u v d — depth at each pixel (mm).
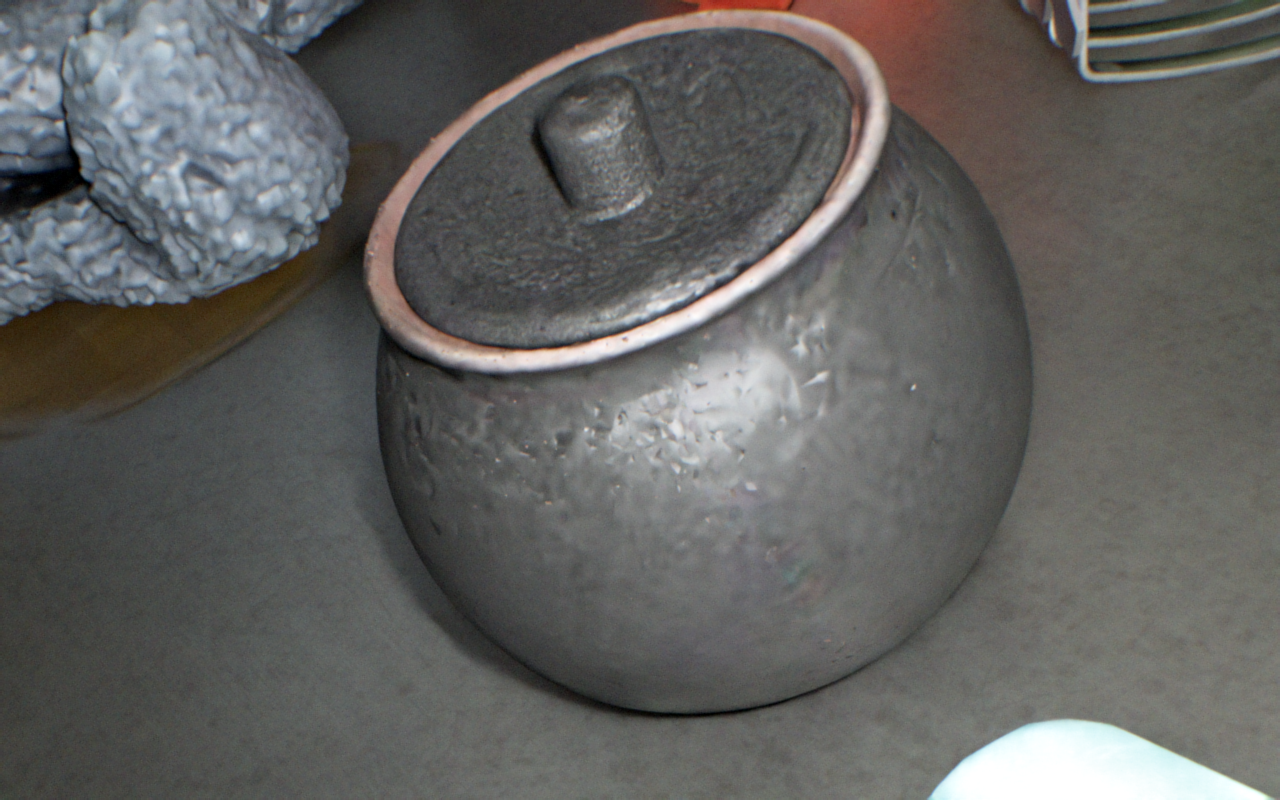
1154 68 348
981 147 371
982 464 260
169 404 424
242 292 441
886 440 247
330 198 429
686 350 239
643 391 242
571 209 260
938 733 285
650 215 253
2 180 460
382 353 276
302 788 330
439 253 262
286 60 424
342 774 328
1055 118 368
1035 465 313
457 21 485
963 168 369
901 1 414
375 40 496
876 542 254
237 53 404
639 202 255
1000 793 121
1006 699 284
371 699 338
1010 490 275
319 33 502
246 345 427
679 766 300
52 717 368
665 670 268
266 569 373
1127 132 357
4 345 467
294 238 433
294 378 412
